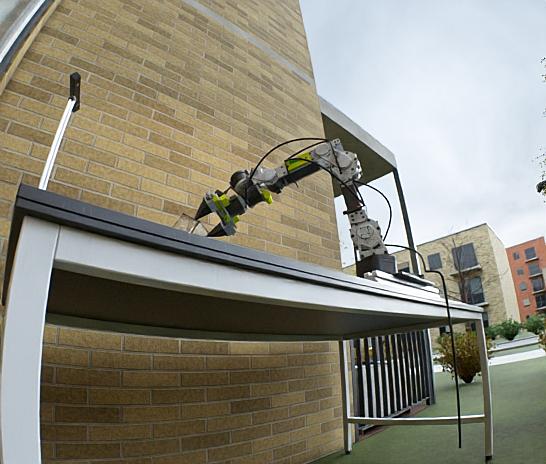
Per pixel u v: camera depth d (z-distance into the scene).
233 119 1.887
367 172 3.636
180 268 0.310
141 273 0.280
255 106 2.079
